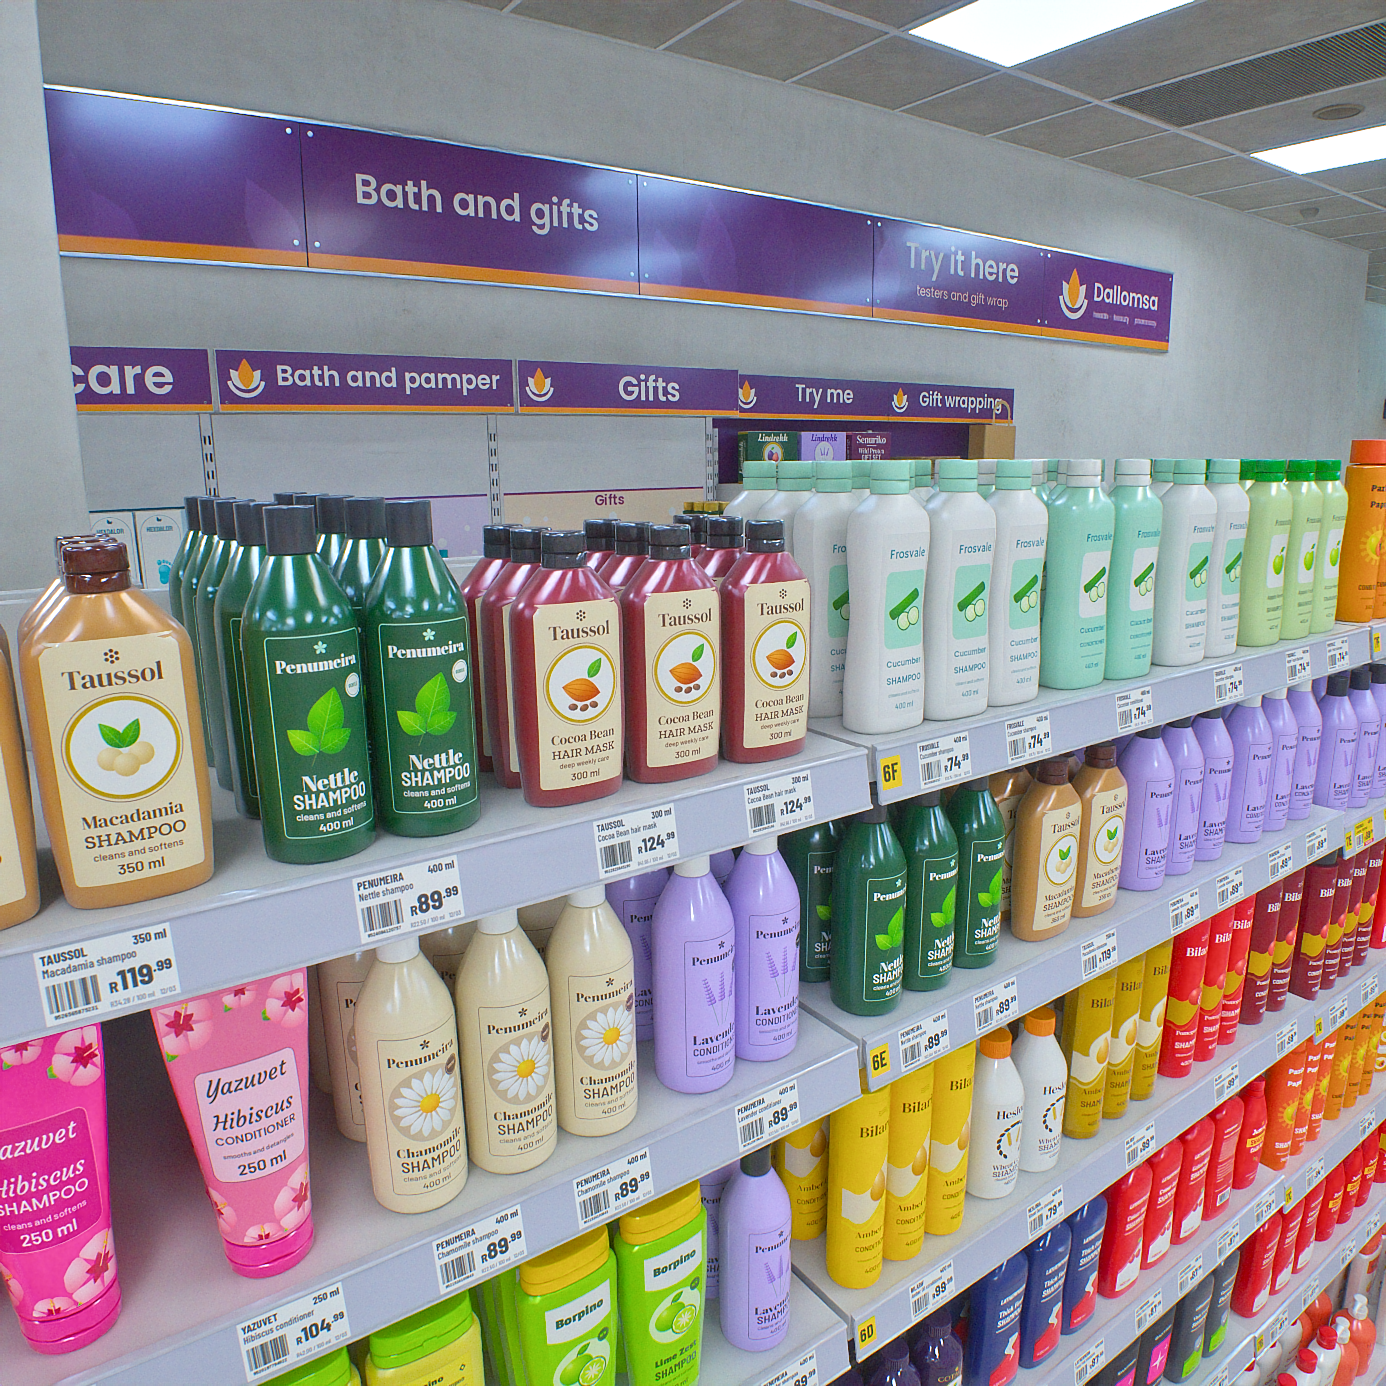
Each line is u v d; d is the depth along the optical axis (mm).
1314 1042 1382
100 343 2733
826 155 4045
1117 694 932
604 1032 680
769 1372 820
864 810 748
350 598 623
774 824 701
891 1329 900
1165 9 3143
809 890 883
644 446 3707
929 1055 853
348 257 3054
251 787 610
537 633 606
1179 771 1091
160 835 497
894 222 4289
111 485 2744
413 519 562
